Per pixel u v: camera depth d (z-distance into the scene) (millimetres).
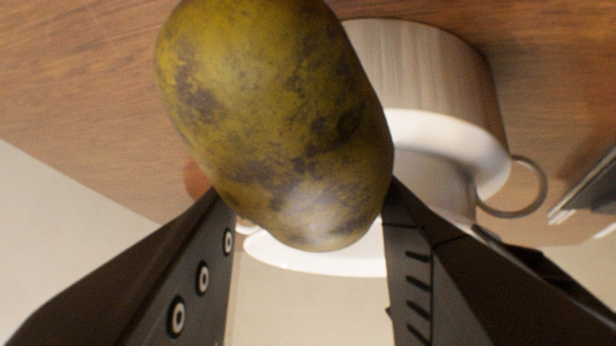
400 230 91
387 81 201
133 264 64
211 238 86
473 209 232
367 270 351
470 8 209
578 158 373
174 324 63
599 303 153
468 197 229
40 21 228
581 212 537
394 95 197
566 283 164
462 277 60
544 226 614
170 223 79
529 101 289
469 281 59
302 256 330
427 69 207
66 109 339
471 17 215
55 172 598
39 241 556
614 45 216
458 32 228
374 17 224
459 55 223
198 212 84
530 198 492
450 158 225
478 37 230
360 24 222
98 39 249
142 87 304
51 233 584
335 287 1395
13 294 495
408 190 96
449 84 207
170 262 65
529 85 270
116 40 250
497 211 247
